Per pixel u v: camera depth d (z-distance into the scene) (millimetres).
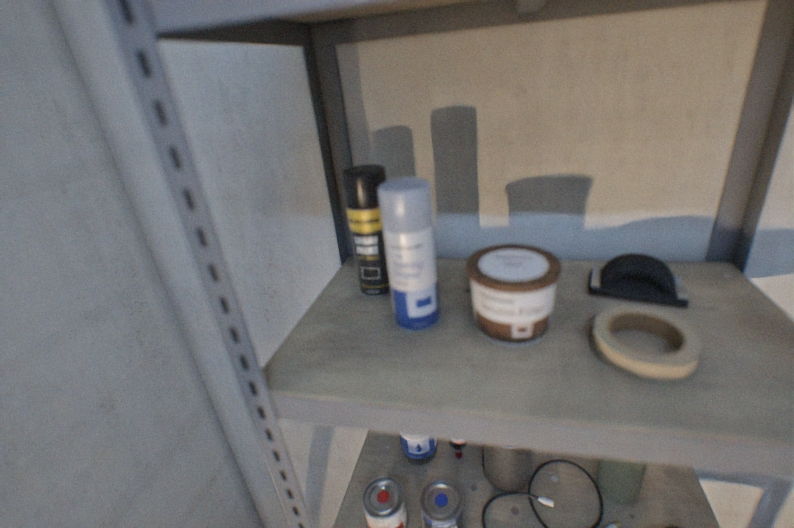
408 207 458
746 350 445
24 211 647
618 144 592
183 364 978
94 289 761
